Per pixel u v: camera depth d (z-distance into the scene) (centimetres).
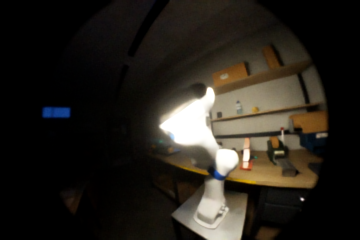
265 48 63.0
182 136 22.4
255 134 96.2
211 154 26.3
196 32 96.6
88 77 134.3
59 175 126.3
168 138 224.0
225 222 27.8
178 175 192.5
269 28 62.7
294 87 60.6
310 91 47.3
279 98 75.4
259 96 93.2
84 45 66.8
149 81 223.9
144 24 71.5
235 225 24.7
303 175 26.3
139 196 133.0
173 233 64.6
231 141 123.3
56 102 142.3
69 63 78.2
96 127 253.1
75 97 184.7
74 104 192.7
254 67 92.3
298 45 44.4
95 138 246.3
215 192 35.7
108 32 67.3
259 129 95.4
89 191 75.1
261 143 93.2
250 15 57.7
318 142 27.6
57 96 136.5
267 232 34.4
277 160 47.1
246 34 88.5
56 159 130.2
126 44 97.2
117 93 240.3
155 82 234.8
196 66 163.7
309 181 20.3
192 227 28.2
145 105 345.9
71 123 183.9
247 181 46.0
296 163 39.8
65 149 159.4
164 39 105.0
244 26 76.3
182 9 61.4
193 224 29.9
